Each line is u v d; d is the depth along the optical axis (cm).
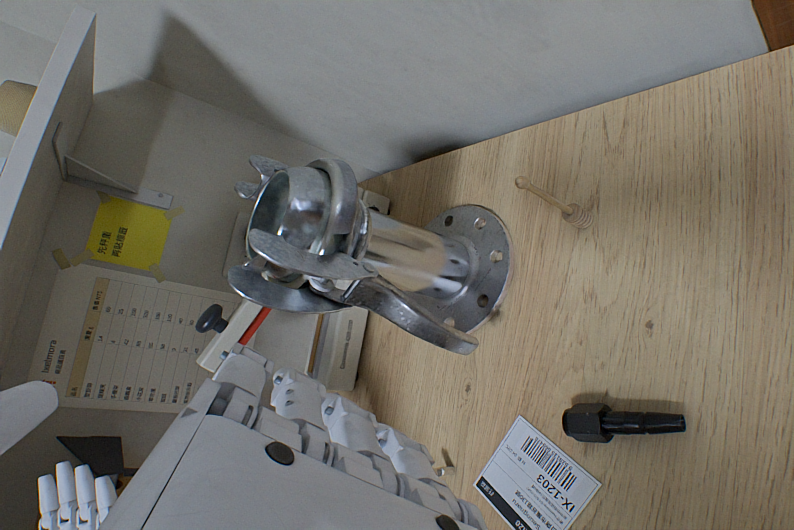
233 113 66.8
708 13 32.5
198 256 62.9
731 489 25.3
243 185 43.8
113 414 54.5
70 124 43.5
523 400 40.0
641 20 34.9
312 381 14.0
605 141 40.1
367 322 64.2
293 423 9.2
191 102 62.7
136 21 45.5
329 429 12.9
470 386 45.7
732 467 25.6
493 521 38.5
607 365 34.5
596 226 38.8
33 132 32.3
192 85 59.2
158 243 59.3
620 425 30.1
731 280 28.7
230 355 12.1
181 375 60.4
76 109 43.8
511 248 45.8
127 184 56.6
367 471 8.7
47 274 50.6
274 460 7.1
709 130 32.3
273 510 5.8
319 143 74.4
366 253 40.3
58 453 50.1
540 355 40.0
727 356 27.7
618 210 37.4
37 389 9.0
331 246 36.0
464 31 40.9
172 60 53.1
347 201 34.8
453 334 37.3
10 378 47.5
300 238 34.5
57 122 36.5
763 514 23.6
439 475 42.6
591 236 38.9
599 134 40.8
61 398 50.7
